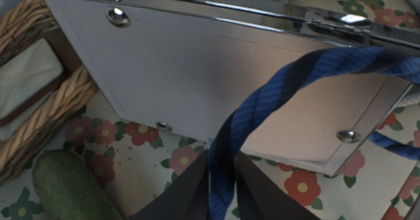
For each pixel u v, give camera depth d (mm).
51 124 273
